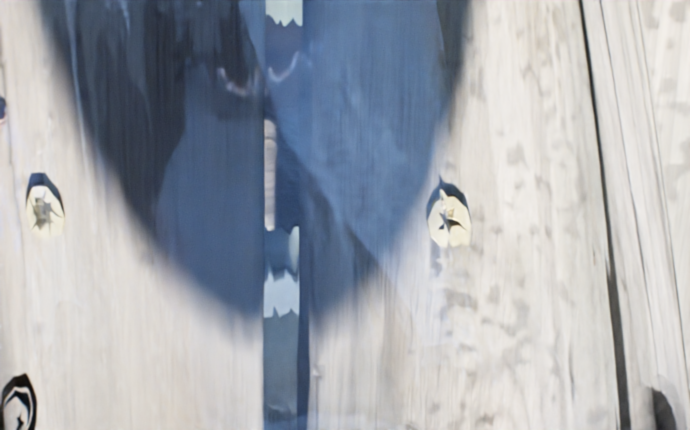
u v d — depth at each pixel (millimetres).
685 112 198
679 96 197
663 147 200
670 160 200
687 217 204
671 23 193
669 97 197
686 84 197
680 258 206
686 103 198
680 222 204
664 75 196
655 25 193
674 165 201
